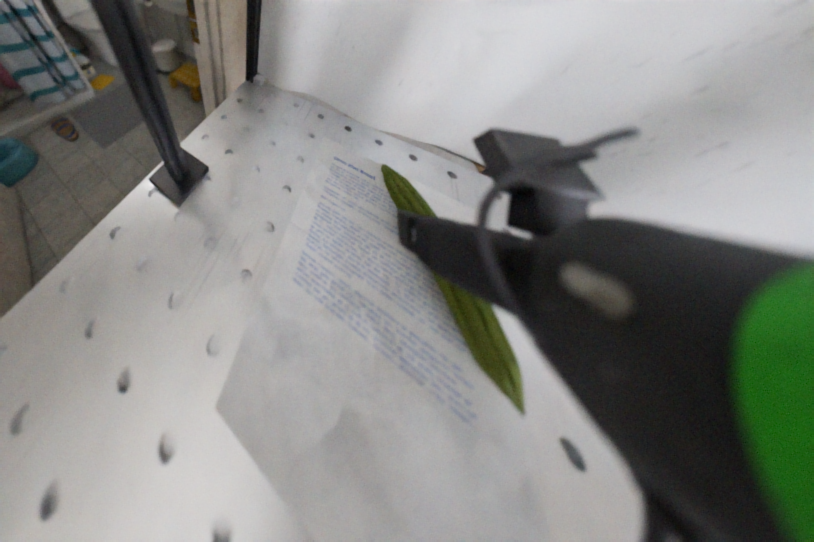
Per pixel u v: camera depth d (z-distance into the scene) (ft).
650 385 0.219
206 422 0.517
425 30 0.860
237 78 2.202
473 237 0.466
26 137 4.381
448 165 1.066
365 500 0.453
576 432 0.520
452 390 0.560
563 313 0.290
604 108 0.750
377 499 0.454
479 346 0.570
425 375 0.578
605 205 0.840
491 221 0.875
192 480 0.465
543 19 0.701
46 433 0.501
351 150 1.118
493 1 0.730
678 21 0.587
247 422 0.518
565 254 0.315
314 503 0.449
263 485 0.462
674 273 0.238
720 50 0.576
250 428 0.512
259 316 0.654
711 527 0.197
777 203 0.622
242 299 0.682
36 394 0.541
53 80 4.314
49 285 0.695
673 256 0.249
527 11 0.705
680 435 0.202
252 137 1.166
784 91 0.541
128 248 0.775
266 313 0.659
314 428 0.514
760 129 0.579
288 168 1.032
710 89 0.608
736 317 0.197
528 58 0.779
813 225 0.624
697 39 0.587
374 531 0.430
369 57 1.063
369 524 0.435
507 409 0.541
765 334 0.181
